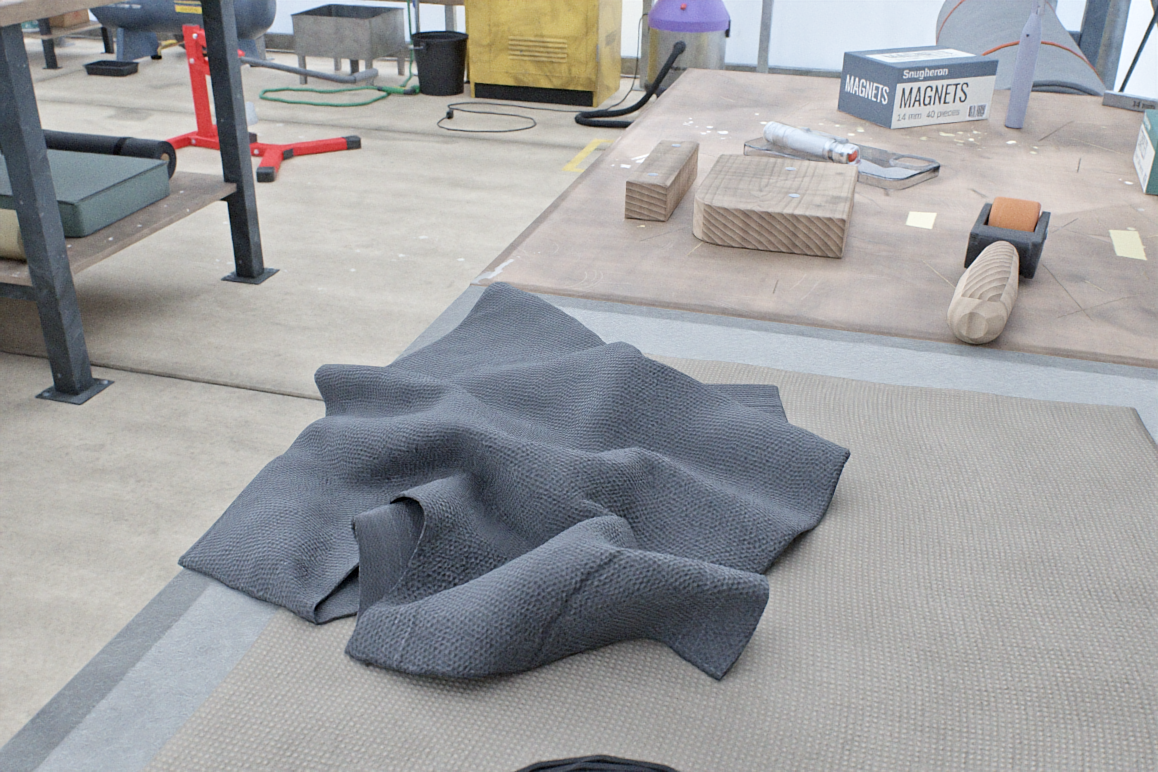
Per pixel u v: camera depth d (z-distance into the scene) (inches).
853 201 34.54
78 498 83.84
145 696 14.82
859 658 15.55
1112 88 137.22
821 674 15.29
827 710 14.70
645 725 14.41
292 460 19.67
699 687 15.07
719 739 14.21
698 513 17.80
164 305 117.29
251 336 110.57
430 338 25.23
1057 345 25.38
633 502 17.87
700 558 17.23
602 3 196.11
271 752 13.81
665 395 20.66
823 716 14.60
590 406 20.83
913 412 22.21
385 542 16.12
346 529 18.06
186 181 119.67
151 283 122.79
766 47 206.48
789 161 34.66
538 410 21.57
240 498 18.59
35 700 64.62
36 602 72.67
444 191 154.99
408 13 216.04
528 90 204.47
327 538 17.68
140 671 15.25
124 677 15.14
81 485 85.47
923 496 19.47
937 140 42.02
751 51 220.44
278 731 14.10
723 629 15.36
